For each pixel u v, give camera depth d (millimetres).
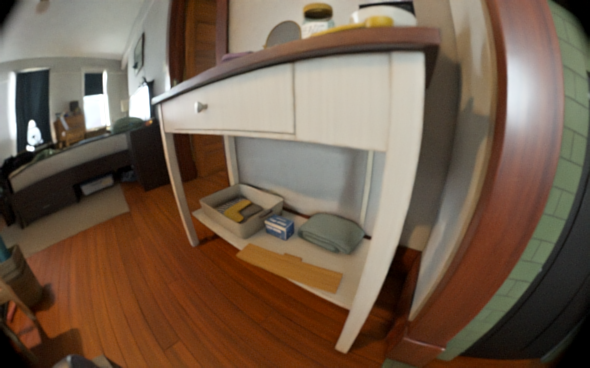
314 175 807
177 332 455
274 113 312
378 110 214
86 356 192
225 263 815
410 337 317
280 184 948
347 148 680
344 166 710
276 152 899
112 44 2587
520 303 157
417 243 605
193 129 529
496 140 169
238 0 732
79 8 852
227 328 508
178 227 1069
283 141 853
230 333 490
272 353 431
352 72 217
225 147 1017
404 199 221
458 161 364
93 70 2802
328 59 229
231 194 1022
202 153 1844
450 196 391
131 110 2713
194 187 1670
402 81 180
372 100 214
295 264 588
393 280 672
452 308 240
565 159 82
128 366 260
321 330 508
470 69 252
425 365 302
